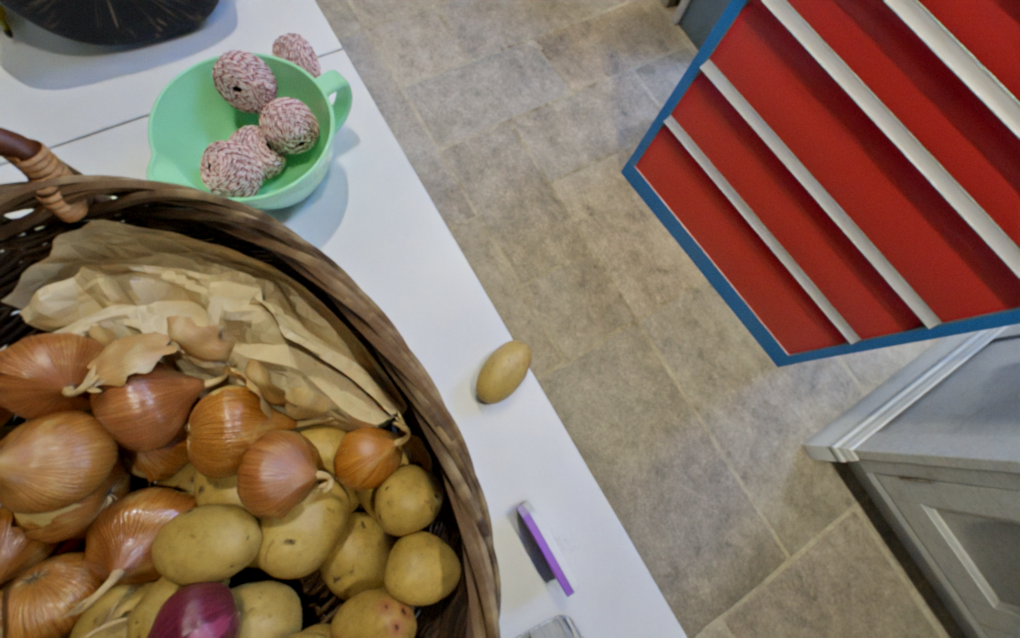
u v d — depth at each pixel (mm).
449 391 510
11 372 292
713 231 1025
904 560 1015
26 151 280
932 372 1040
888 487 914
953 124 564
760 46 708
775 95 731
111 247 342
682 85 869
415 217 559
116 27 524
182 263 381
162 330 342
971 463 725
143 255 359
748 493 1010
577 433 995
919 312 727
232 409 327
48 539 323
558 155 1177
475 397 511
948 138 576
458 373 516
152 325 345
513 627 457
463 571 349
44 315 341
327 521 357
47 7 478
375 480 360
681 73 1302
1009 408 797
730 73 775
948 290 678
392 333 298
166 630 273
